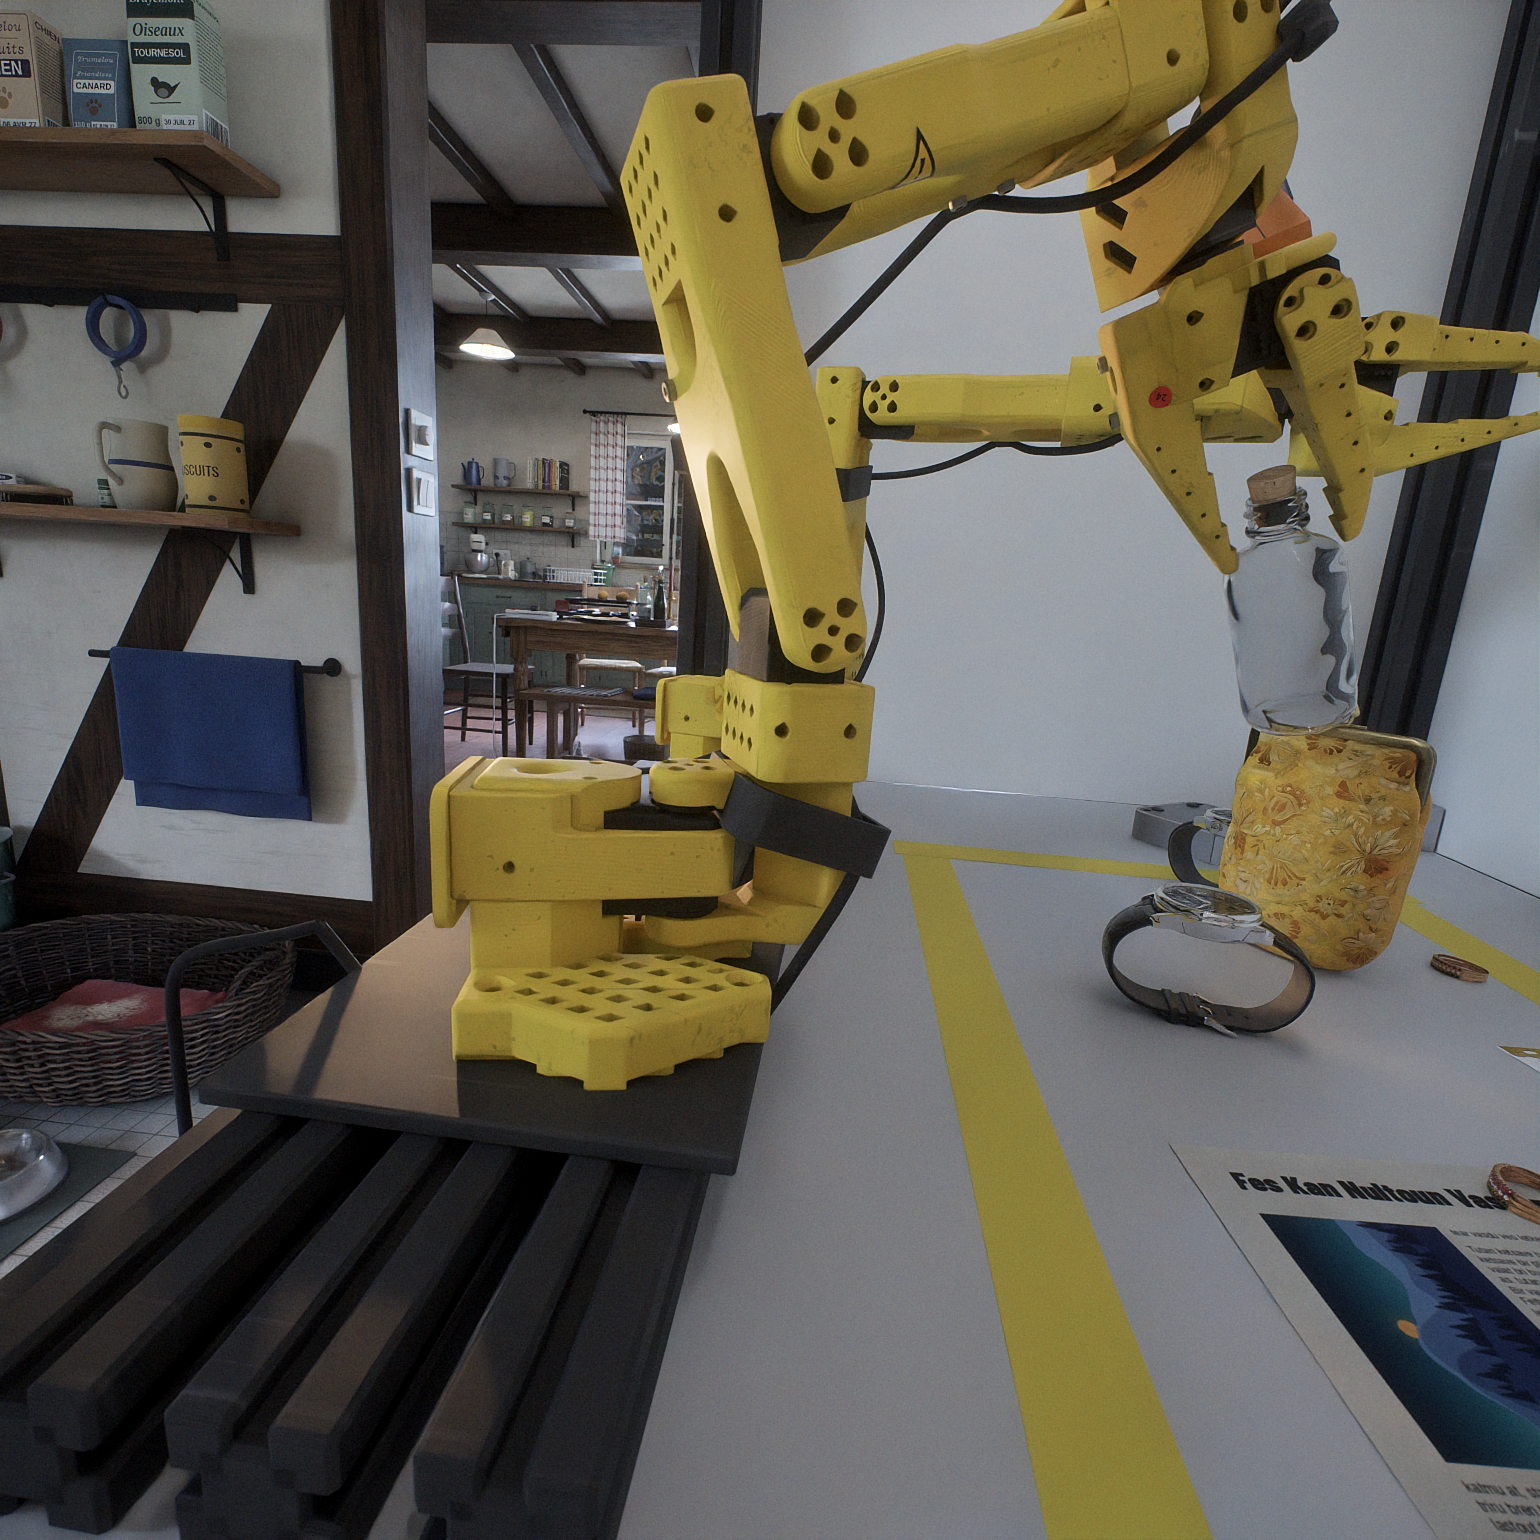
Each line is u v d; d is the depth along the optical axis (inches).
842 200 7.86
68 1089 53.94
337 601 64.40
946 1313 7.54
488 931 9.03
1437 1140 10.60
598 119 120.52
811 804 9.32
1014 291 25.48
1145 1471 6.25
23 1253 43.48
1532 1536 5.96
